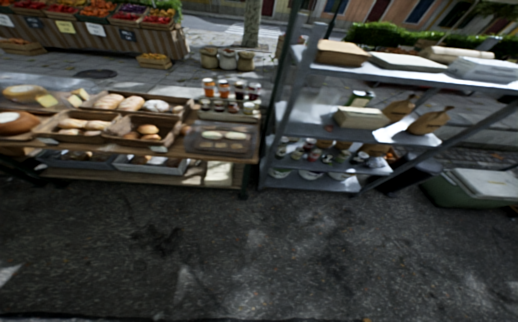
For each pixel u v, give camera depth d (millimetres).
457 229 1558
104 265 1128
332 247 1343
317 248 1327
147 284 1077
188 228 1349
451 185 1606
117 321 949
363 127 1013
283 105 1158
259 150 1886
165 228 1334
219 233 1343
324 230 1438
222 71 4012
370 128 1021
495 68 651
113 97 1180
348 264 1265
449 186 1621
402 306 1113
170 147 967
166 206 1466
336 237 1404
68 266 1107
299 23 790
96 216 1353
